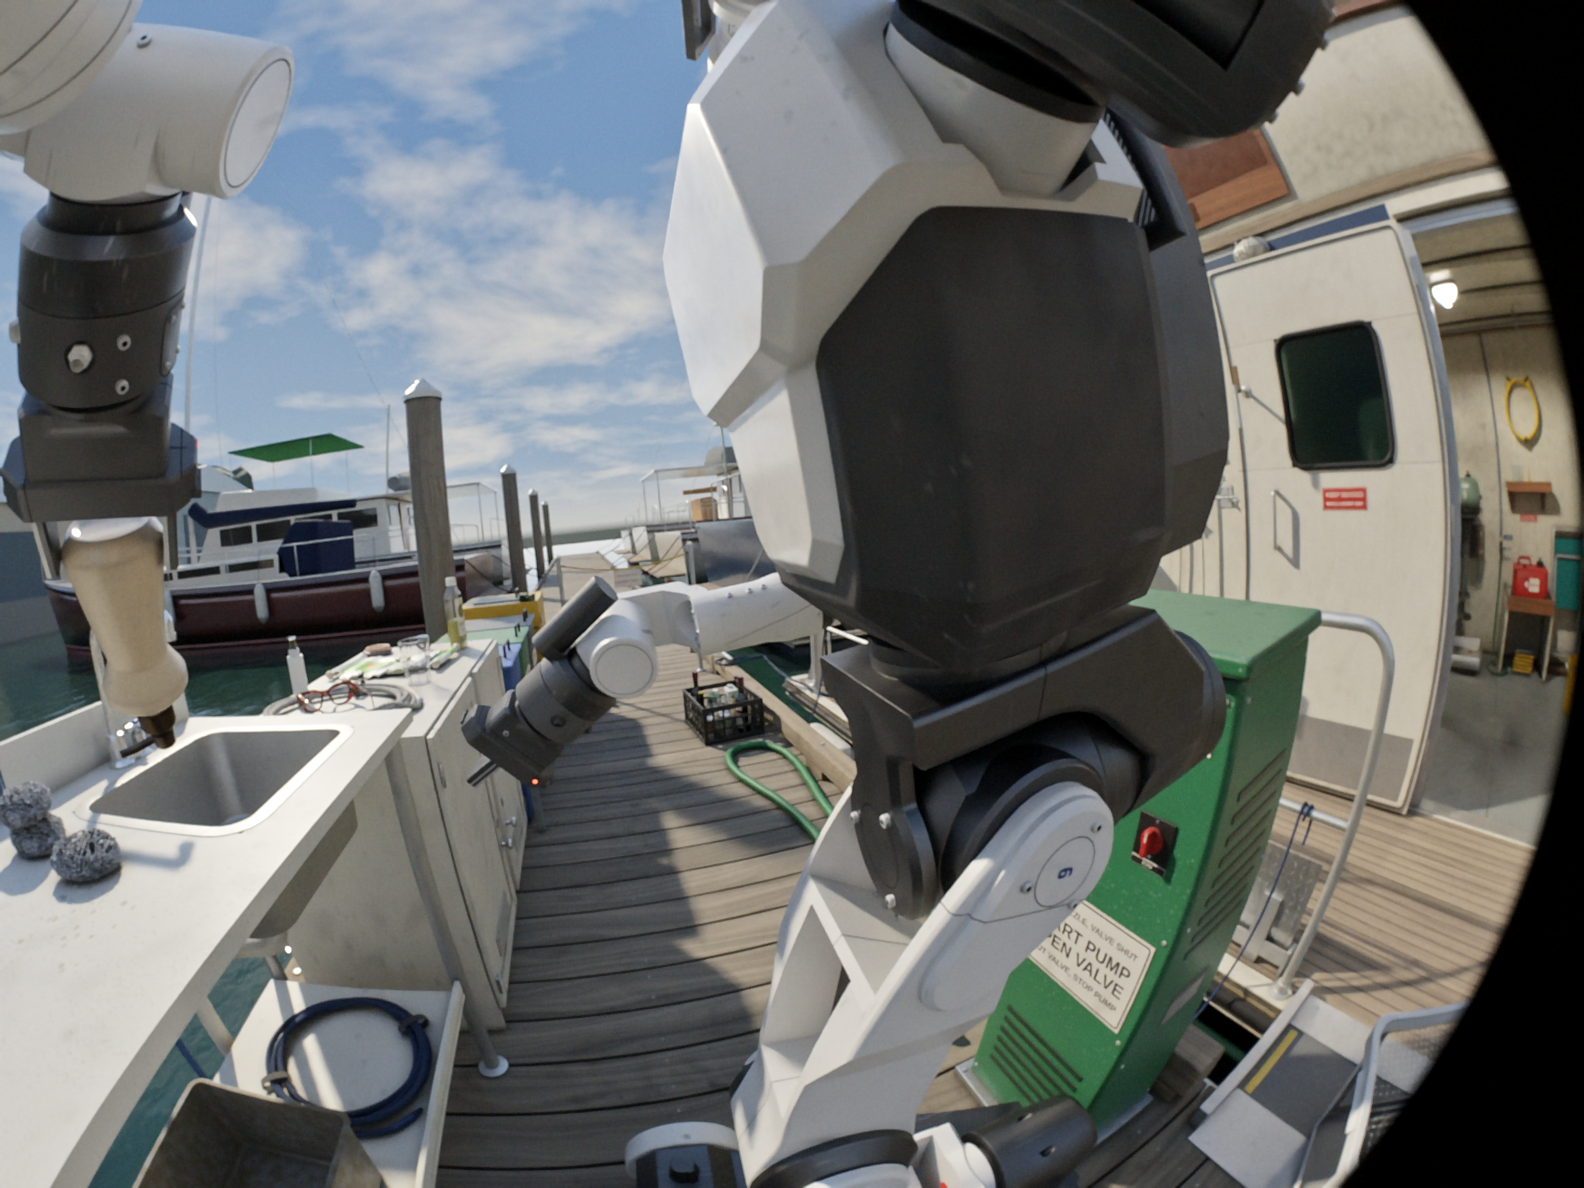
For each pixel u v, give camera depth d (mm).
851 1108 259
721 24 249
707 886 1613
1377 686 743
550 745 589
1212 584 1654
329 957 960
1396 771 586
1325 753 936
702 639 558
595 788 2416
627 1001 1132
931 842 259
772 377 229
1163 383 179
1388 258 481
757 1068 346
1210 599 551
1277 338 1076
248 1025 653
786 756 2499
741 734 2837
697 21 258
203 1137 315
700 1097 814
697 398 364
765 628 561
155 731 284
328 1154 406
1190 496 208
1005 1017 652
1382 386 663
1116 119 153
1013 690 231
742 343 229
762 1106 309
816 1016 351
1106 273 165
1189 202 1336
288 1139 398
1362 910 402
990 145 142
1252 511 1319
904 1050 238
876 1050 223
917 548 200
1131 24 63
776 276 178
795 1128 257
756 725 2948
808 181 161
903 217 158
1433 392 443
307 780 589
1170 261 192
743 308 213
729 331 243
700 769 2519
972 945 212
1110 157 147
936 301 165
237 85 111
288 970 1003
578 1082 870
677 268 315
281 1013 713
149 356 170
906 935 315
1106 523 190
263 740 770
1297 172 762
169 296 165
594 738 3046
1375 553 780
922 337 173
